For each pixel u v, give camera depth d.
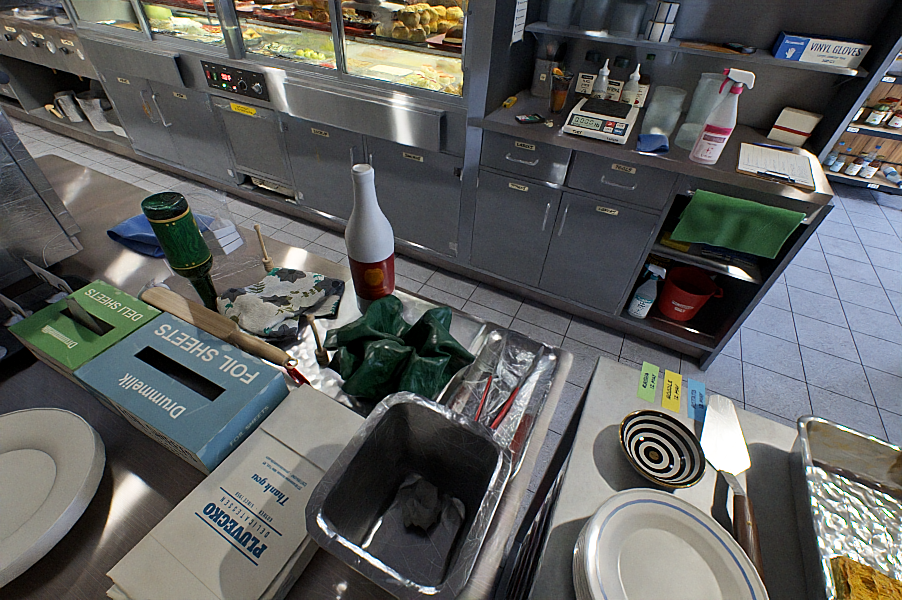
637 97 1.731
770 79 1.582
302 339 0.717
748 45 1.554
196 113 2.419
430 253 2.220
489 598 1.194
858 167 3.151
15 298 0.737
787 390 1.810
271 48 2.433
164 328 0.620
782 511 0.477
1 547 0.433
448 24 1.833
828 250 2.682
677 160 1.392
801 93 1.565
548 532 0.449
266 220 2.642
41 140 3.390
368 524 0.489
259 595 0.406
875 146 3.242
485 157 1.730
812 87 1.542
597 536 0.394
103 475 0.530
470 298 2.169
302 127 2.102
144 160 3.135
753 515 0.445
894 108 3.069
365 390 0.608
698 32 1.597
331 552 0.345
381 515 0.505
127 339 0.600
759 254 1.408
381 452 0.465
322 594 0.446
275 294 0.781
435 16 1.839
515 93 1.875
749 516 0.443
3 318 0.714
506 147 1.660
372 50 2.311
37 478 0.499
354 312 0.773
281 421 0.548
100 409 0.599
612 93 1.713
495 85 1.622
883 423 1.705
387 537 0.489
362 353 0.687
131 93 2.593
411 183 1.994
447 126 1.725
